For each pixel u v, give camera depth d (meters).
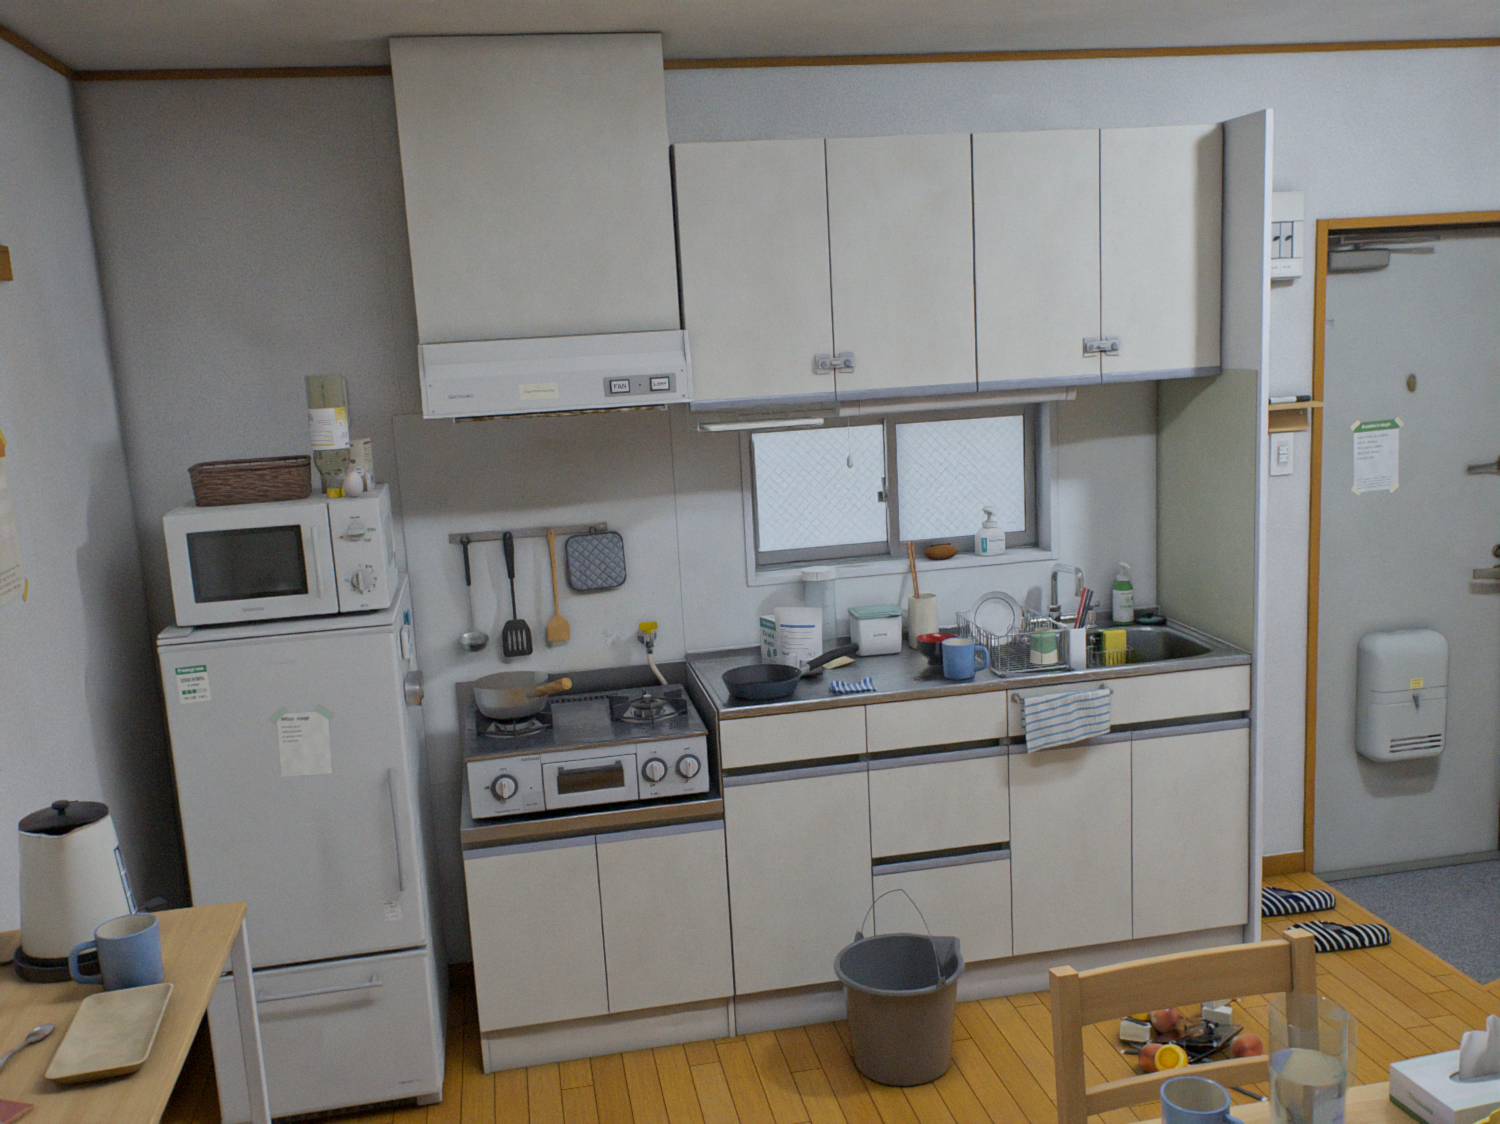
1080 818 3.489
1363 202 3.891
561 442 3.587
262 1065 2.260
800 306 3.294
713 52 3.408
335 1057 3.114
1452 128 3.902
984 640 3.696
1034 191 3.352
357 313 3.442
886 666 3.591
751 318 3.277
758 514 3.849
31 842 1.967
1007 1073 3.208
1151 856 3.545
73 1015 1.872
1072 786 3.469
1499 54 3.890
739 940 3.373
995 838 3.454
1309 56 3.788
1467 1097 1.730
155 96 3.275
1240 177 3.363
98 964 1.987
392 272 3.441
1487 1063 1.779
